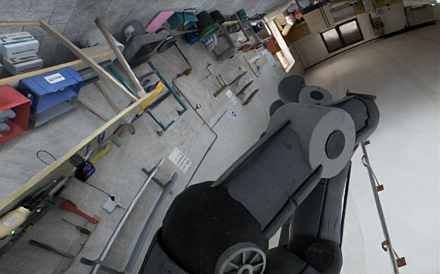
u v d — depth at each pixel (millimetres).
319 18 3273
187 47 1996
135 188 1107
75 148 424
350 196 2823
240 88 3394
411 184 2612
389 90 4634
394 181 2742
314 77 7944
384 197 2622
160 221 1298
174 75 1756
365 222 2465
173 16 1228
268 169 60
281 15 6348
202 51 2346
